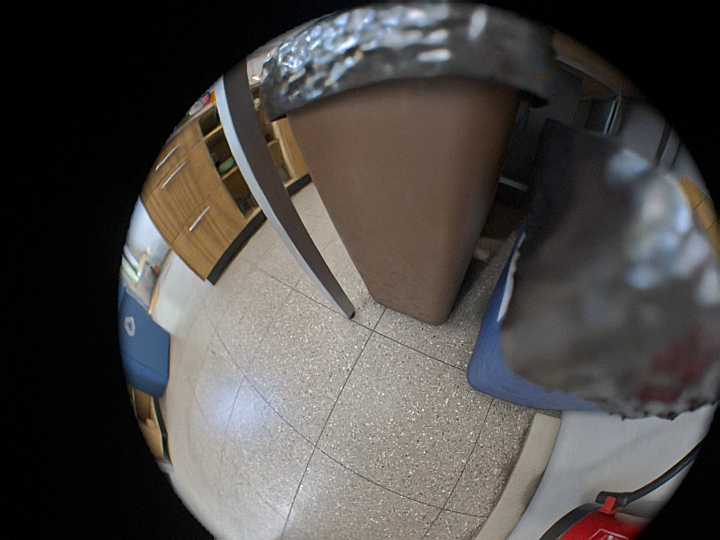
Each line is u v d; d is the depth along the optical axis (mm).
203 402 361
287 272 656
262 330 538
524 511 280
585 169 51
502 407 451
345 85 66
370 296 601
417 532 276
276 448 362
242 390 430
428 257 284
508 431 419
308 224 796
